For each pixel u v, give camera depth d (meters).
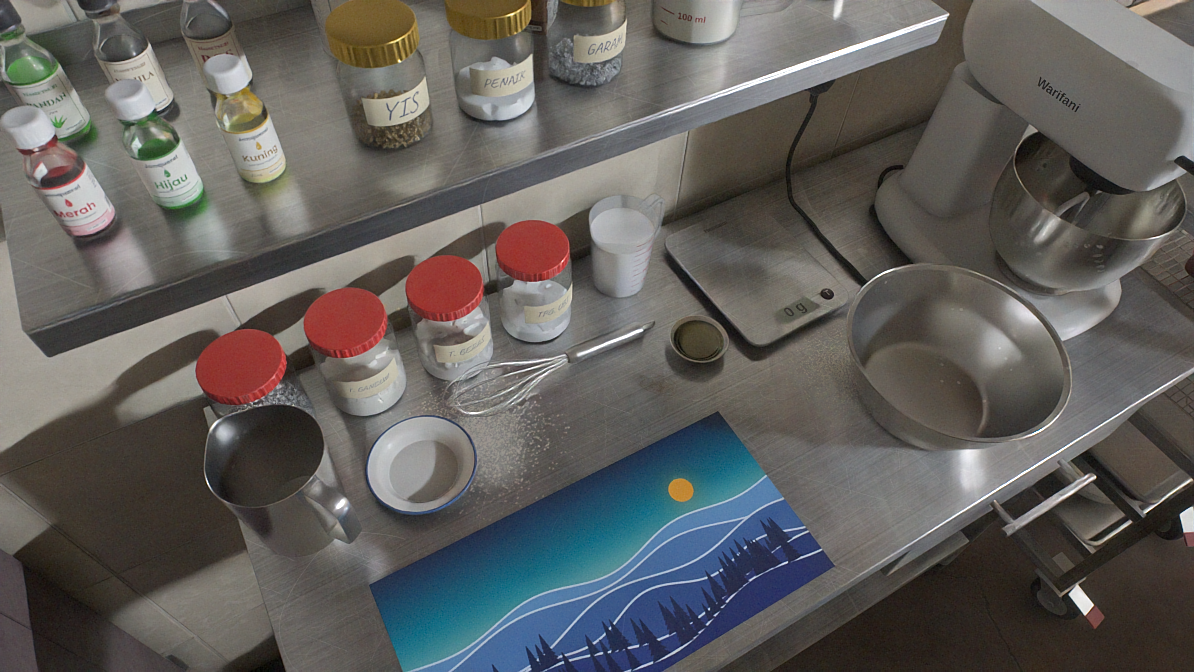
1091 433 0.978
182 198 0.509
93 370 0.834
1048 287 1.044
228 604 1.329
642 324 1.022
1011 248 0.993
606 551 0.854
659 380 0.991
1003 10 0.919
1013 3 0.909
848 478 0.918
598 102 0.601
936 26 0.697
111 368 0.844
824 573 0.849
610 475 0.908
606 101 0.602
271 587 0.820
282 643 0.787
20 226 0.506
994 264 1.078
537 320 0.977
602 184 1.032
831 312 1.066
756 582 0.839
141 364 0.861
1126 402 0.994
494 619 0.807
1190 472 1.261
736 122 1.080
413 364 0.993
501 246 0.935
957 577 1.726
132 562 1.110
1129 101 0.830
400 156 0.557
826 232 1.156
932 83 1.260
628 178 1.050
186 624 1.307
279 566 0.834
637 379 0.990
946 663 1.617
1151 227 0.995
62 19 0.586
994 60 0.950
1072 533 1.530
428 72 0.617
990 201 1.154
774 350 1.024
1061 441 0.957
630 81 0.618
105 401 0.873
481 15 0.516
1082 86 0.867
